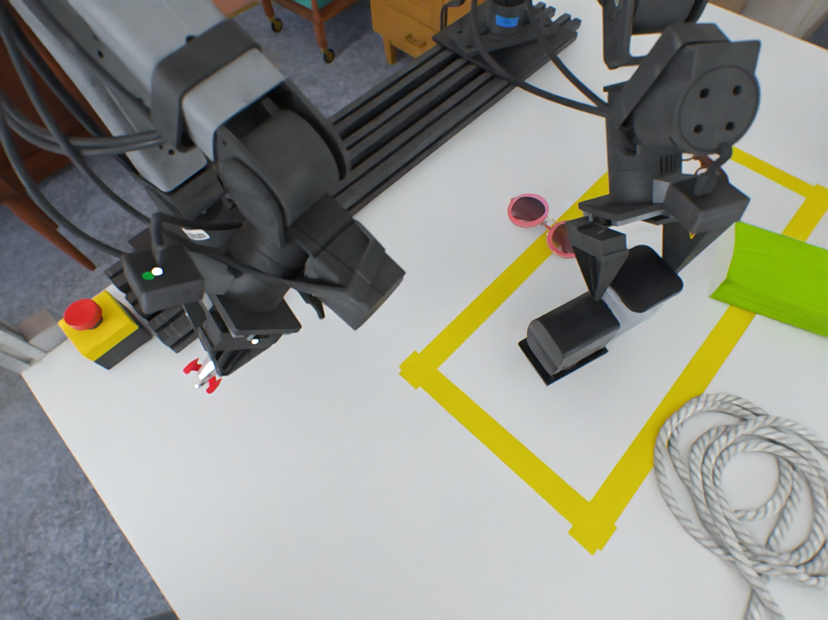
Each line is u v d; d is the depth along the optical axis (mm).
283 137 262
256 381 586
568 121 791
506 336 605
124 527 511
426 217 702
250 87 259
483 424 552
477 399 567
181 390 584
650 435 540
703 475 505
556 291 635
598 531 494
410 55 1928
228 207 650
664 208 377
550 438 542
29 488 1260
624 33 355
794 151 743
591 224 445
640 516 500
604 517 500
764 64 845
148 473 537
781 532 479
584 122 788
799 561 460
